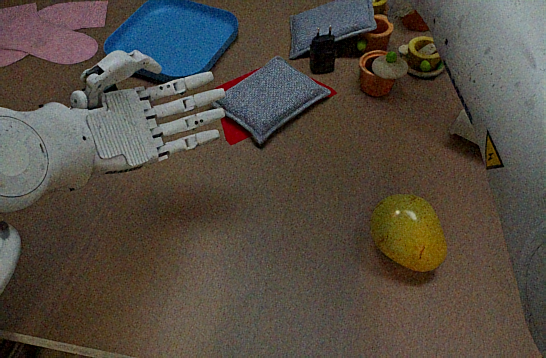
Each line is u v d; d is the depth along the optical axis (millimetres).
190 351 538
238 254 607
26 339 561
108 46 819
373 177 676
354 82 788
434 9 337
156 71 530
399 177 676
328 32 796
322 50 772
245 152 703
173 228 629
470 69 303
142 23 874
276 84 747
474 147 707
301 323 556
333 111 750
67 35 857
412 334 548
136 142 512
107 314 563
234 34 829
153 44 842
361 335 547
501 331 549
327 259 603
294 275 590
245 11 900
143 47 838
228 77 796
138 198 657
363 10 794
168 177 677
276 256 605
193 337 547
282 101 727
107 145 485
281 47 839
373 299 572
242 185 669
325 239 619
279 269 595
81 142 434
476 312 562
